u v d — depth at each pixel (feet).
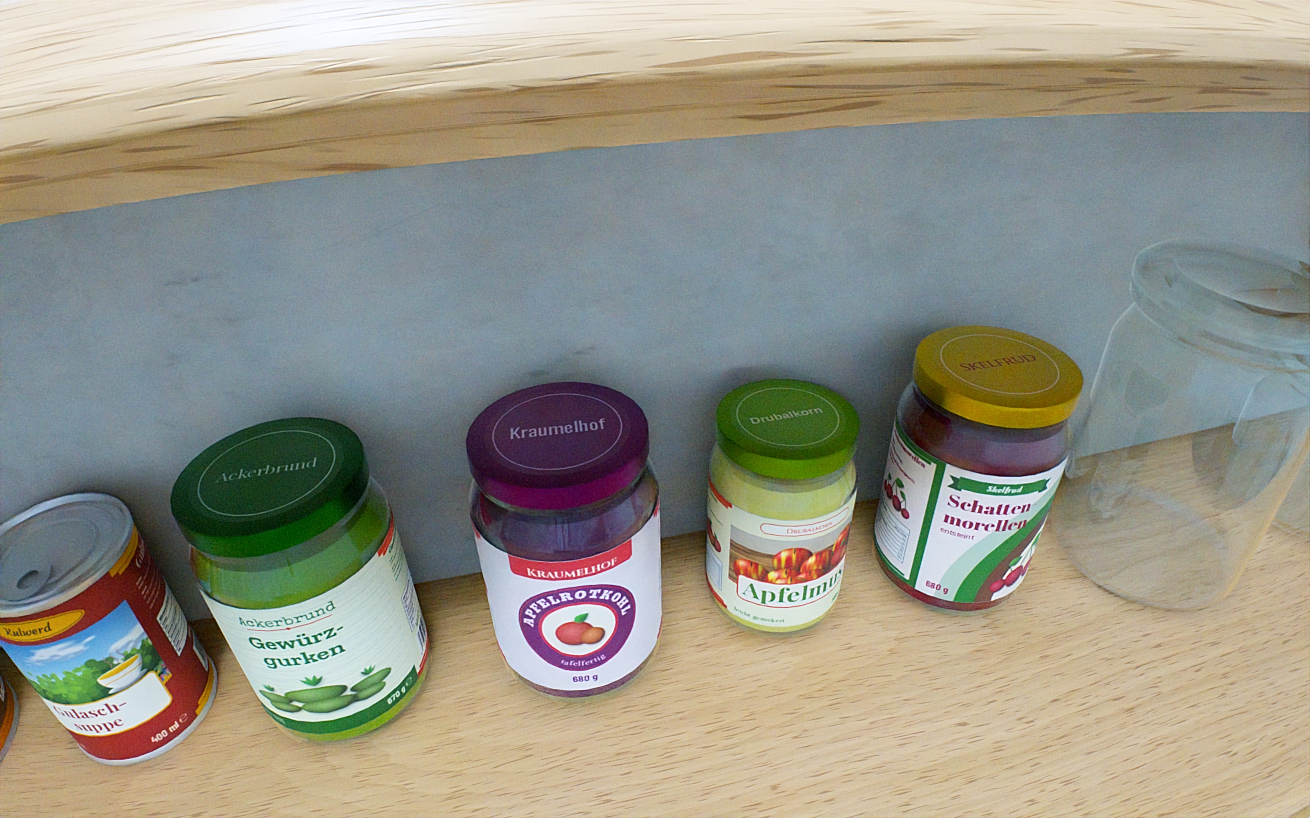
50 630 0.915
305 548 0.953
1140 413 1.634
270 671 1.004
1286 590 1.302
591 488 0.955
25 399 1.033
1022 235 1.295
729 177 1.114
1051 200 1.269
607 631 1.092
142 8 0.192
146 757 1.082
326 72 0.203
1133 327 1.483
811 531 1.132
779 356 1.313
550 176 1.052
